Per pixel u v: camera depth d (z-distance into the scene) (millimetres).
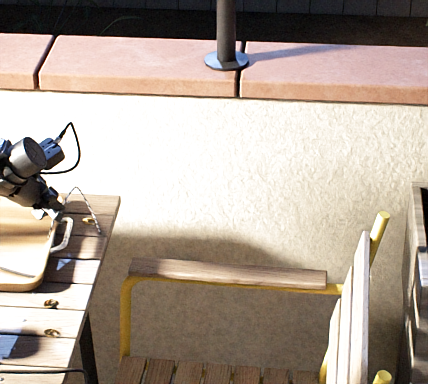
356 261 2007
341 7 4840
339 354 1928
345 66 2212
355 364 1747
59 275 2011
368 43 4607
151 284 2464
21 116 2265
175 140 2261
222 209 2340
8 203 2199
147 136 2263
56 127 2271
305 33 4696
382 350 2502
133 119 2244
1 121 2276
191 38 4661
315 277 2108
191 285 2455
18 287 1955
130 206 2358
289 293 2441
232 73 2189
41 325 1890
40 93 2233
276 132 2229
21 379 1775
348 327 1913
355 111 2188
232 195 2319
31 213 2175
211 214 2349
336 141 2227
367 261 1942
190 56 2256
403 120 2188
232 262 2411
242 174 2289
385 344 2492
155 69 2206
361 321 1800
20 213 2176
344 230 2339
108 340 2562
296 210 2324
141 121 2245
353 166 2255
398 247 2349
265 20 4815
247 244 2382
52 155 1961
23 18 4850
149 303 2493
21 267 2024
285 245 2374
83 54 2267
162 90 2190
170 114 2230
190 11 4904
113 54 2266
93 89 2203
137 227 2385
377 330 2473
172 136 2257
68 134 2278
